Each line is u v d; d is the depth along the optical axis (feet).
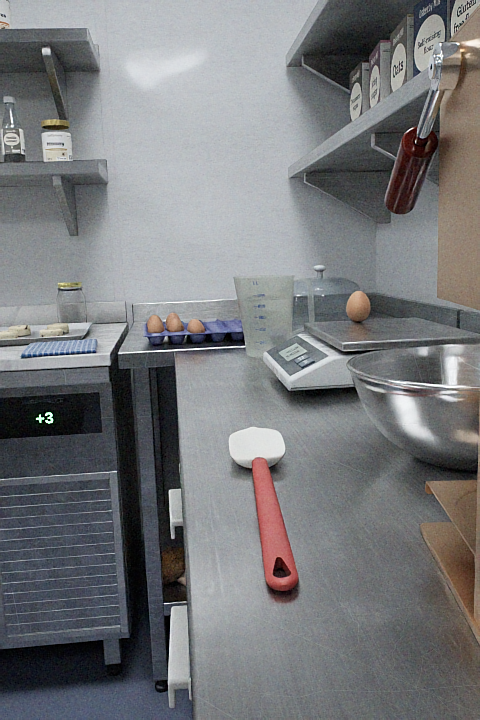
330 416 2.855
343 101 7.033
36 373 4.933
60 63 6.408
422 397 1.908
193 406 3.139
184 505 1.922
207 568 1.531
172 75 6.823
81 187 6.925
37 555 5.344
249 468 2.219
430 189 5.736
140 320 7.144
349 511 1.828
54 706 5.482
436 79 1.258
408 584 1.424
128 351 4.994
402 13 5.388
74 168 5.954
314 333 3.762
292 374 3.224
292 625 1.287
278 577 1.477
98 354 4.937
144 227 7.057
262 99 6.950
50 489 5.260
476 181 1.164
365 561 1.535
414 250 6.188
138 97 6.828
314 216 7.212
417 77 3.361
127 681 5.766
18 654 6.221
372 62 5.230
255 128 6.993
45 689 5.702
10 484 5.215
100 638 5.521
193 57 6.813
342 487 2.011
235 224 7.144
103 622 5.499
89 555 5.384
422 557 1.544
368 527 1.719
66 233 6.990
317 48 6.249
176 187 7.018
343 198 6.714
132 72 6.781
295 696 1.083
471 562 1.470
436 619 1.288
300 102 6.992
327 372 3.196
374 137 4.407
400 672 1.133
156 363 5.008
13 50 5.951
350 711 1.043
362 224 7.278
